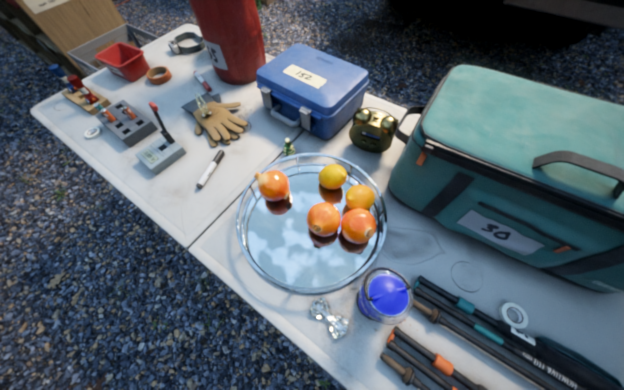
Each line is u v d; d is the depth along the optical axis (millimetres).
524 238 433
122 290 1238
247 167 677
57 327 1161
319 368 1046
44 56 2010
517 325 451
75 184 1596
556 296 481
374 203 600
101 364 1077
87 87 861
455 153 401
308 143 714
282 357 1066
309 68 689
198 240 571
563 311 468
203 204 620
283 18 2664
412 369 414
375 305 375
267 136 735
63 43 1342
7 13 1599
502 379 418
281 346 1086
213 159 673
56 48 1403
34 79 2232
